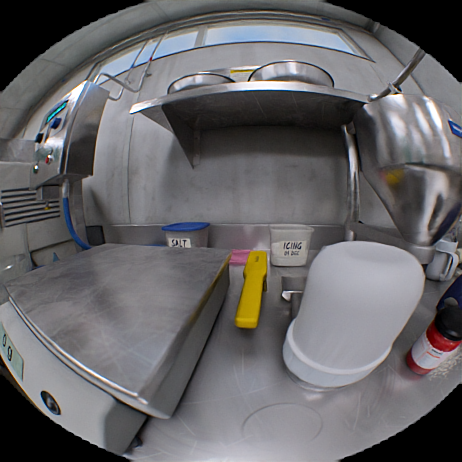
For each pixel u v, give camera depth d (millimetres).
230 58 425
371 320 65
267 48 376
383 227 521
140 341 87
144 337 92
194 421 62
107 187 661
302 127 496
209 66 452
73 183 384
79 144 282
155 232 655
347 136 369
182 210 634
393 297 60
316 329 92
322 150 508
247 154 552
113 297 138
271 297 300
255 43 368
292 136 512
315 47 322
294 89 248
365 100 221
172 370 88
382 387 64
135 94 523
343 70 360
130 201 659
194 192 611
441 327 59
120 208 674
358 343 69
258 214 599
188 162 587
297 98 305
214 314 211
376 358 69
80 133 270
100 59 413
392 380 66
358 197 408
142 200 649
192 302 143
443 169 80
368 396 60
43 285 125
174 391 79
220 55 422
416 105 67
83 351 61
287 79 264
